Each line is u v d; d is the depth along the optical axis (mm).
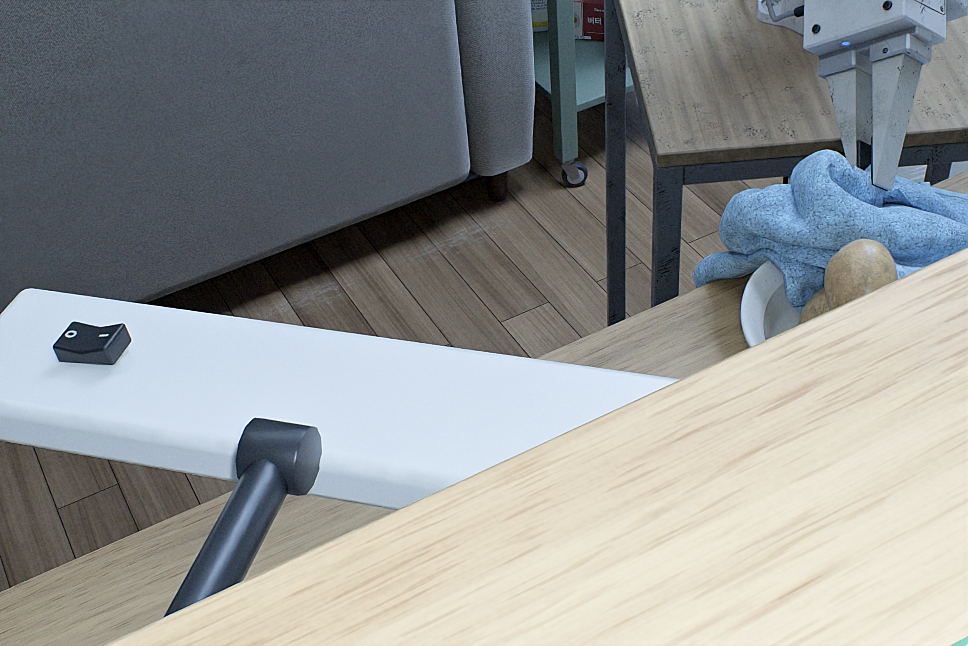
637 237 2290
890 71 817
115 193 1930
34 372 358
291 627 176
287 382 348
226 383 349
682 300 890
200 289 2273
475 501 190
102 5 1752
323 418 336
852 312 214
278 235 2123
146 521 1886
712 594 175
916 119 1161
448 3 2026
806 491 187
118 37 1790
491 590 178
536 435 326
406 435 329
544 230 2325
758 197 817
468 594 178
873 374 203
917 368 203
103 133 1863
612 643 170
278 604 179
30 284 1950
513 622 174
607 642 170
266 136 2001
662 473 191
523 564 181
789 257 821
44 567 1837
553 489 190
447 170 2218
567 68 2231
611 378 341
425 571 181
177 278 2075
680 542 181
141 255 2016
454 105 2146
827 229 786
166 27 1816
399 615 176
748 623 171
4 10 1692
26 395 350
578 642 171
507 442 325
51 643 718
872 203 819
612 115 1625
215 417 339
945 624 168
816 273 822
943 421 195
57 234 1922
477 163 2278
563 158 2350
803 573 176
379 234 2352
